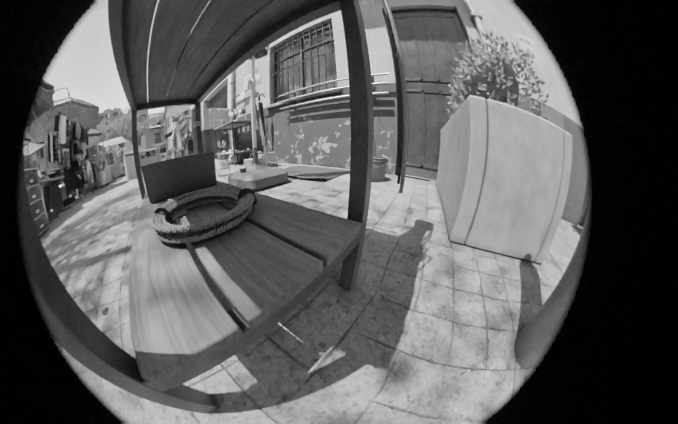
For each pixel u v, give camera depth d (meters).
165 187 0.383
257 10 0.181
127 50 0.112
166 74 0.328
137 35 0.093
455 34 0.556
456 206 0.430
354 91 0.208
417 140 1.356
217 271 0.150
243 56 0.348
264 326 0.123
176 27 0.145
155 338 0.059
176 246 0.185
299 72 1.932
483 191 0.314
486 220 0.317
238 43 0.301
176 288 0.117
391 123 1.420
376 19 0.978
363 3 0.922
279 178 1.212
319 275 0.183
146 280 0.113
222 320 0.096
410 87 1.201
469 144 0.321
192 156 0.434
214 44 0.274
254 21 0.218
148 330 0.063
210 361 0.076
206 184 0.496
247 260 0.172
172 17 0.109
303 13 0.192
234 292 0.126
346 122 1.744
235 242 0.205
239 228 0.242
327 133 1.952
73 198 1.123
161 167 0.360
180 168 0.411
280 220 0.268
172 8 0.084
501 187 0.260
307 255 0.181
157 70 0.277
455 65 0.764
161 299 0.098
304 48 1.725
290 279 0.146
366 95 0.199
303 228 0.241
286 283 0.141
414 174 1.479
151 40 0.139
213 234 0.198
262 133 2.767
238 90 2.940
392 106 1.349
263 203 0.345
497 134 0.231
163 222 0.202
